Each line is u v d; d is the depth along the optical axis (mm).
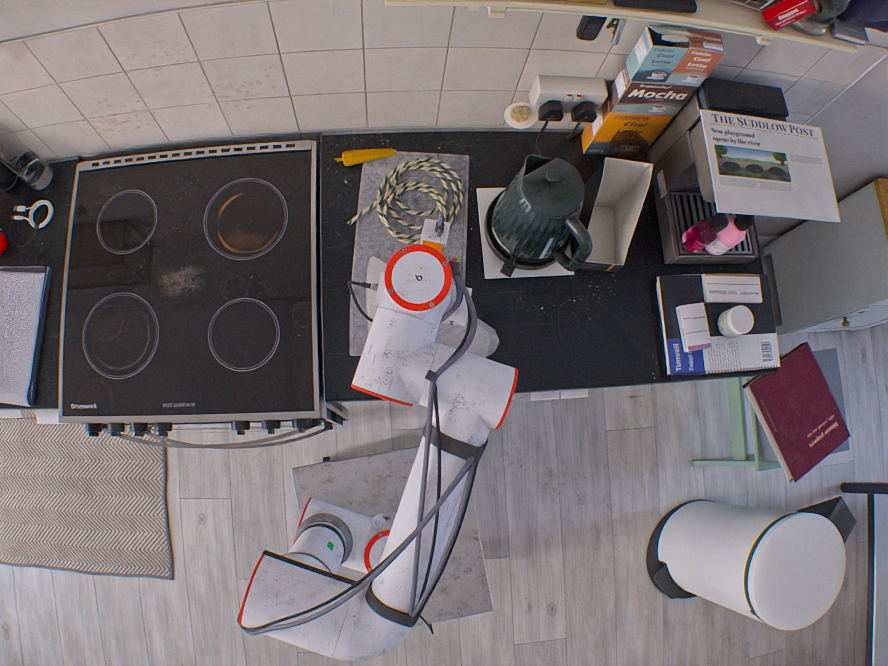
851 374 2375
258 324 1282
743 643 2135
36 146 1240
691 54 1019
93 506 2024
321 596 815
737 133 1101
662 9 702
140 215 1301
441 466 762
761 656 2129
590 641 2098
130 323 1258
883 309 1861
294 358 1276
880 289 1711
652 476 2226
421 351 748
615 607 2129
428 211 1360
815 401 1603
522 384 1322
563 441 2222
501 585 2113
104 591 1975
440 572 784
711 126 1097
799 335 2381
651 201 1425
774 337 1354
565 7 701
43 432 2051
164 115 1221
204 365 1257
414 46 1086
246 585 2037
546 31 1054
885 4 669
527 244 1252
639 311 1373
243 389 1256
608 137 1349
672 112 1234
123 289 1269
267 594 798
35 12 820
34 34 873
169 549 2027
